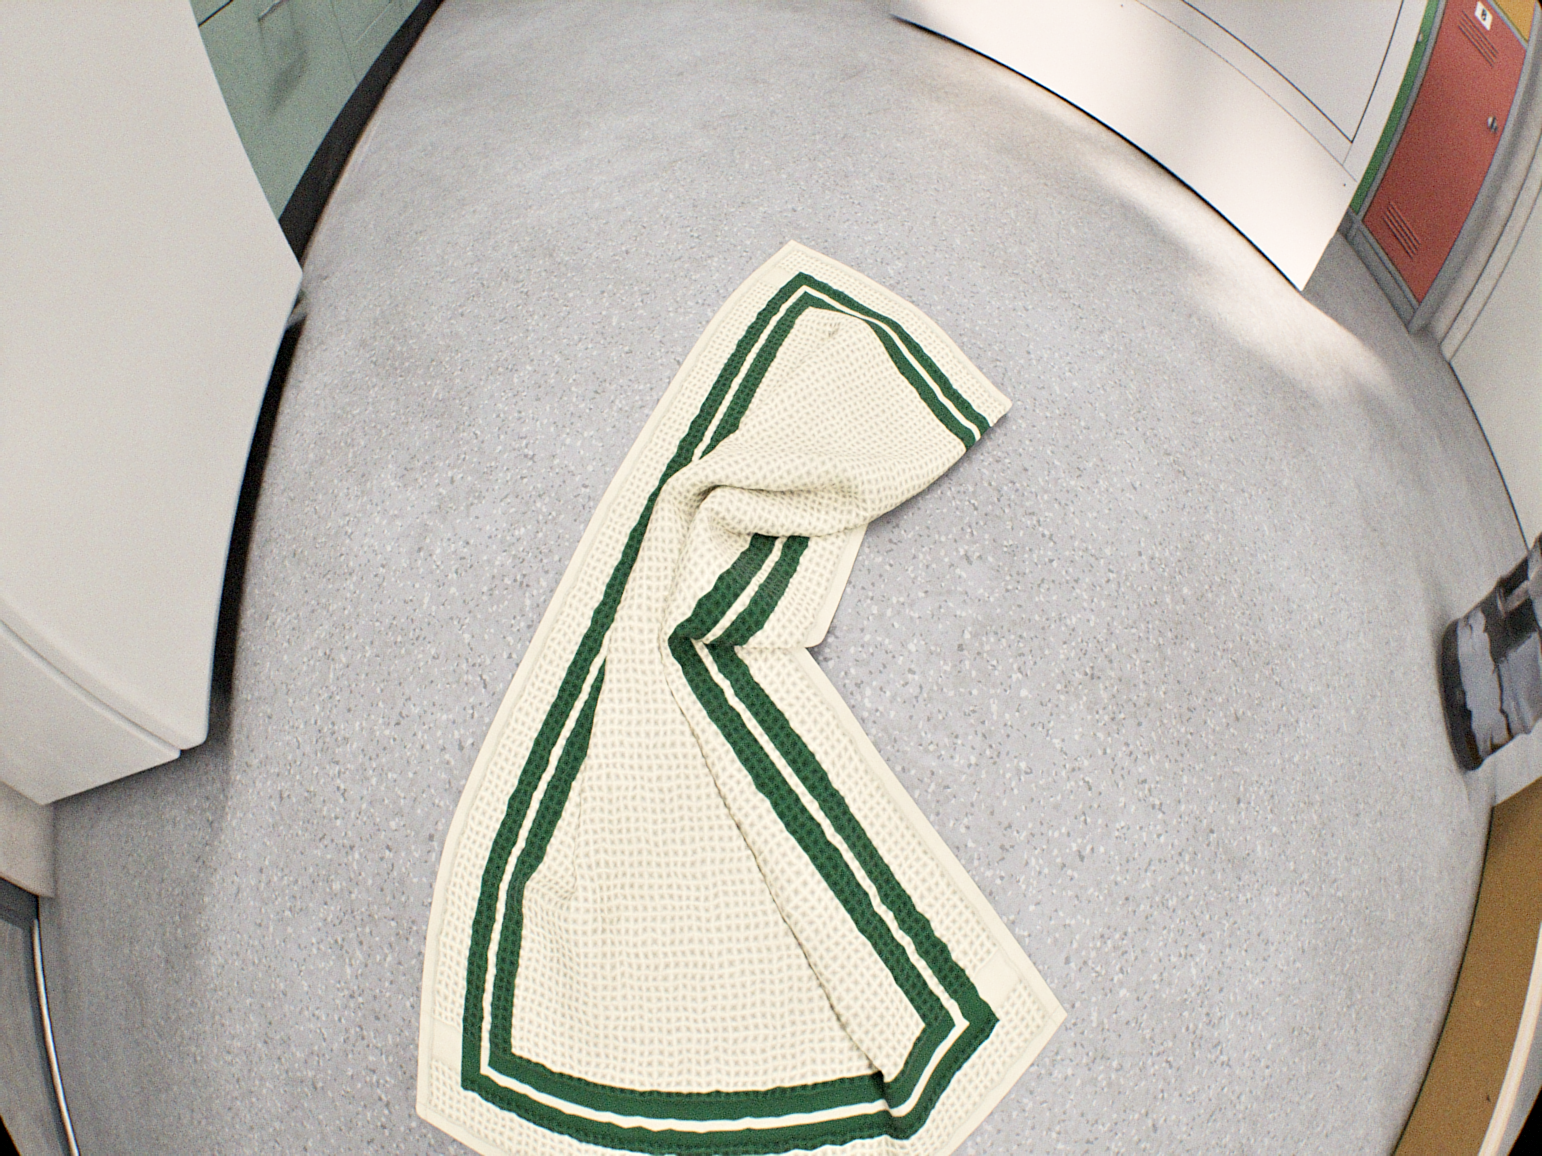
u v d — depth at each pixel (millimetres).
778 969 286
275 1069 214
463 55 980
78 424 161
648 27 922
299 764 325
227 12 299
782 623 358
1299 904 262
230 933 254
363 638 373
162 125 215
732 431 447
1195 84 582
